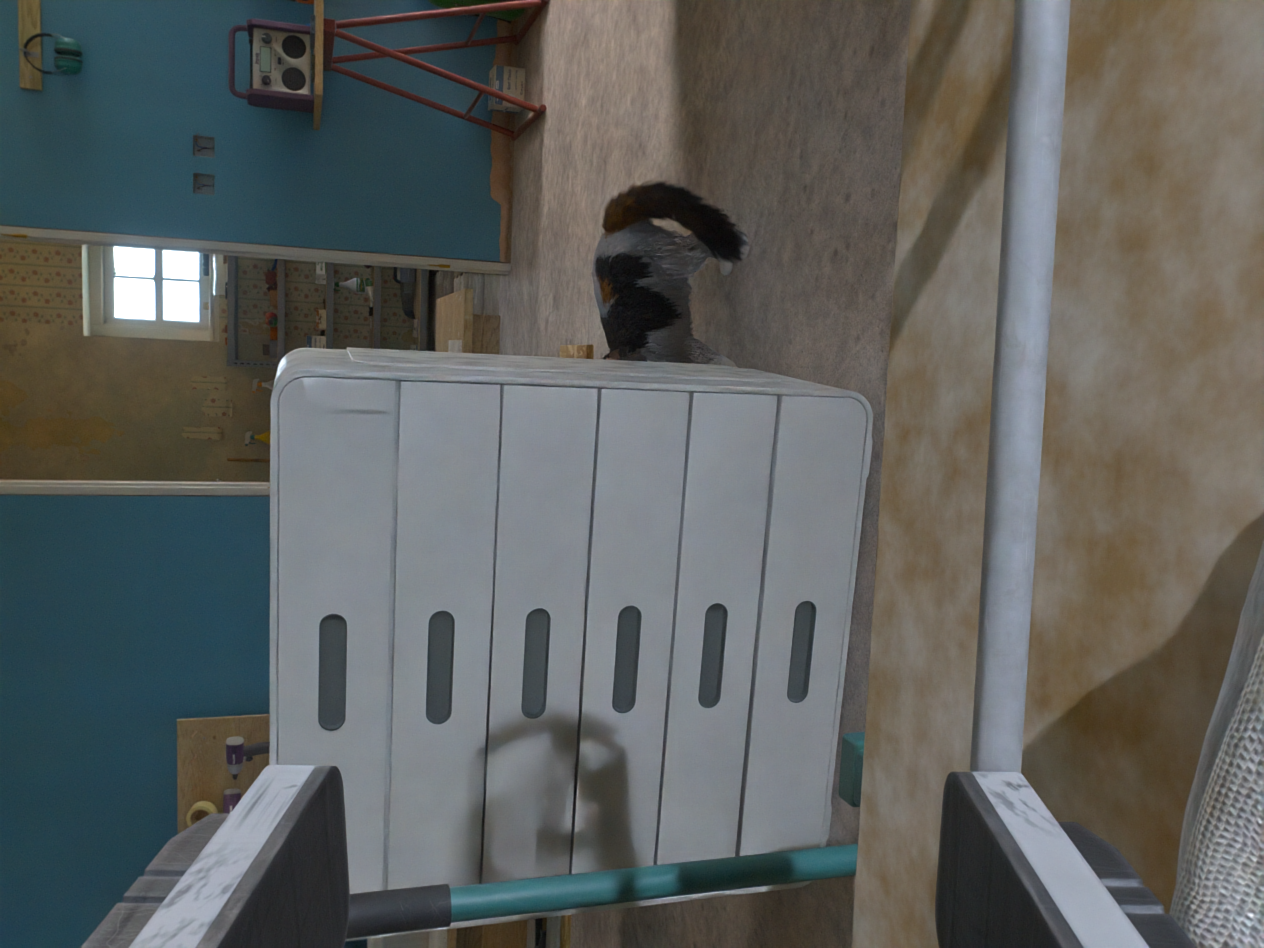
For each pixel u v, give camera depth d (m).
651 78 2.665
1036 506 0.290
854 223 1.682
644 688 1.572
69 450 6.717
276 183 4.124
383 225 4.265
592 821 1.591
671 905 2.481
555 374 1.512
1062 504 0.352
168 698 4.242
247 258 6.892
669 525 1.531
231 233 4.098
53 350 6.619
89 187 3.932
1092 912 0.085
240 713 4.335
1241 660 0.256
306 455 1.360
